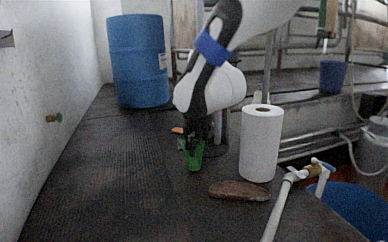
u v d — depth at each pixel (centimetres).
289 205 53.4
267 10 27.6
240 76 44.8
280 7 27.4
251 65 305.5
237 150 83.2
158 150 82.1
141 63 126.6
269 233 42.5
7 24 50.5
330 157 177.5
